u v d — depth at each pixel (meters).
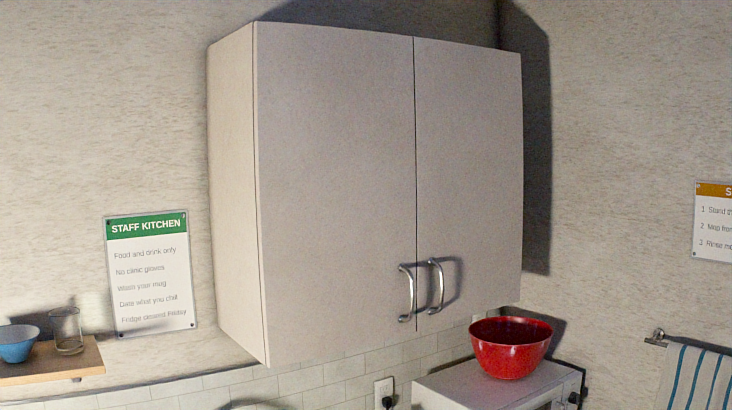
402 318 1.293
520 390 1.555
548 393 1.536
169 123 1.276
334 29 1.130
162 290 1.298
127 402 1.255
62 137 1.128
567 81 1.658
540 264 1.828
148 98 1.238
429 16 1.691
